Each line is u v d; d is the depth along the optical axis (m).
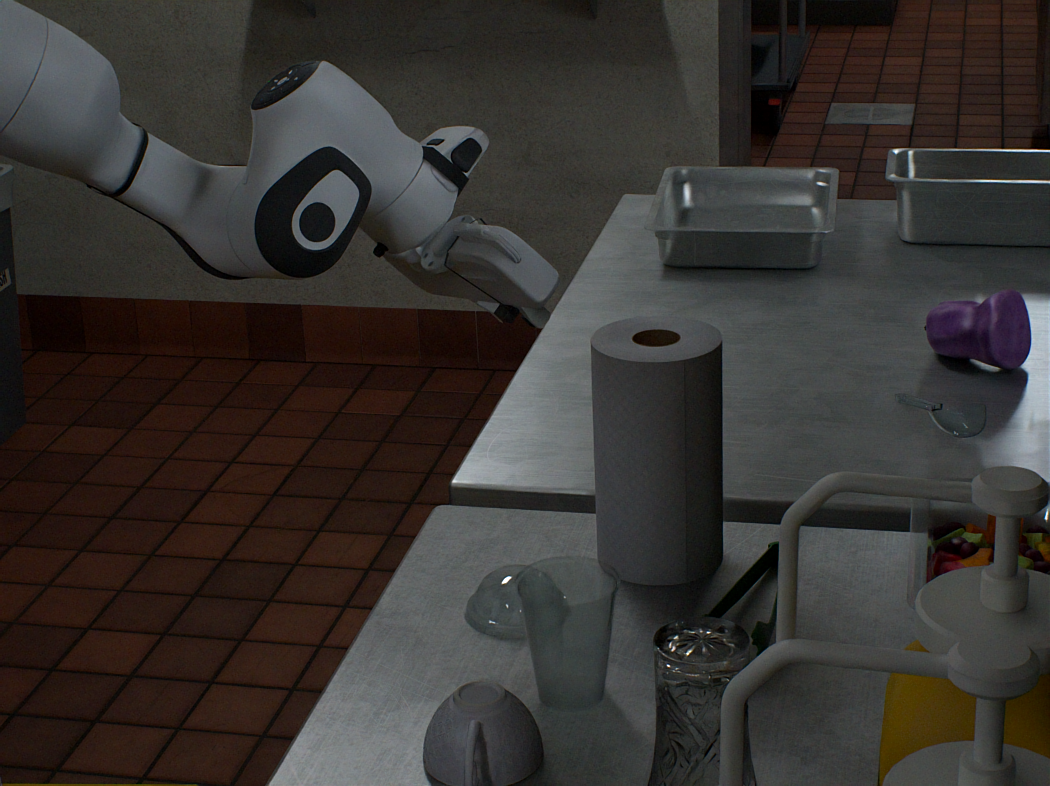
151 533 4.076
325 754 1.613
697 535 1.853
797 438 2.172
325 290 4.896
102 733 3.353
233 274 1.678
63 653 3.622
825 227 2.672
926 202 2.754
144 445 4.510
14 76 1.429
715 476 1.850
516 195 4.689
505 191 4.691
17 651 3.633
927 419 2.206
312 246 1.585
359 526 4.066
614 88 4.536
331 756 1.609
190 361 5.004
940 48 8.002
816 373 2.349
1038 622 1.231
